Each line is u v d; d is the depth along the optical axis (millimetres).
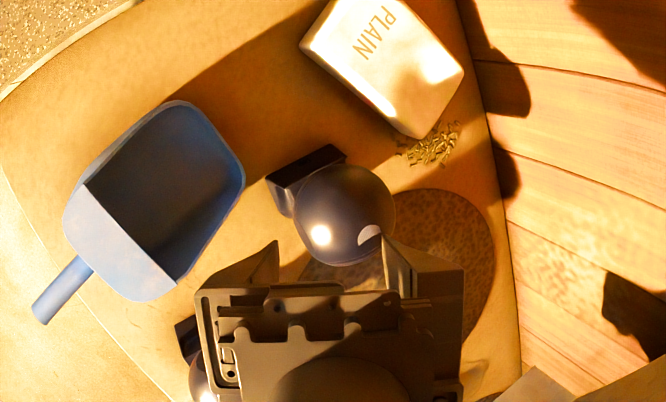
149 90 393
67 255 398
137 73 382
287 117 468
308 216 389
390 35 428
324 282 163
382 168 545
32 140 346
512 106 540
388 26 424
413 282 175
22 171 349
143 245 431
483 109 592
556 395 374
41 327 1145
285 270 528
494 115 584
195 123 419
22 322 1100
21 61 264
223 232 476
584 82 405
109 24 352
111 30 355
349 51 414
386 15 418
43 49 273
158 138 410
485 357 801
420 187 582
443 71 483
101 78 366
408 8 427
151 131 404
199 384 390
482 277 700
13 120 328
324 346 146
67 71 346
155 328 471
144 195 420
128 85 382
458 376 174
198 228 420
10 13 240
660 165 350
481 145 610
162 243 434
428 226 605
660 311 418
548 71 447
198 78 412
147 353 476
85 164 384
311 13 442
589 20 350
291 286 162
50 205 375
